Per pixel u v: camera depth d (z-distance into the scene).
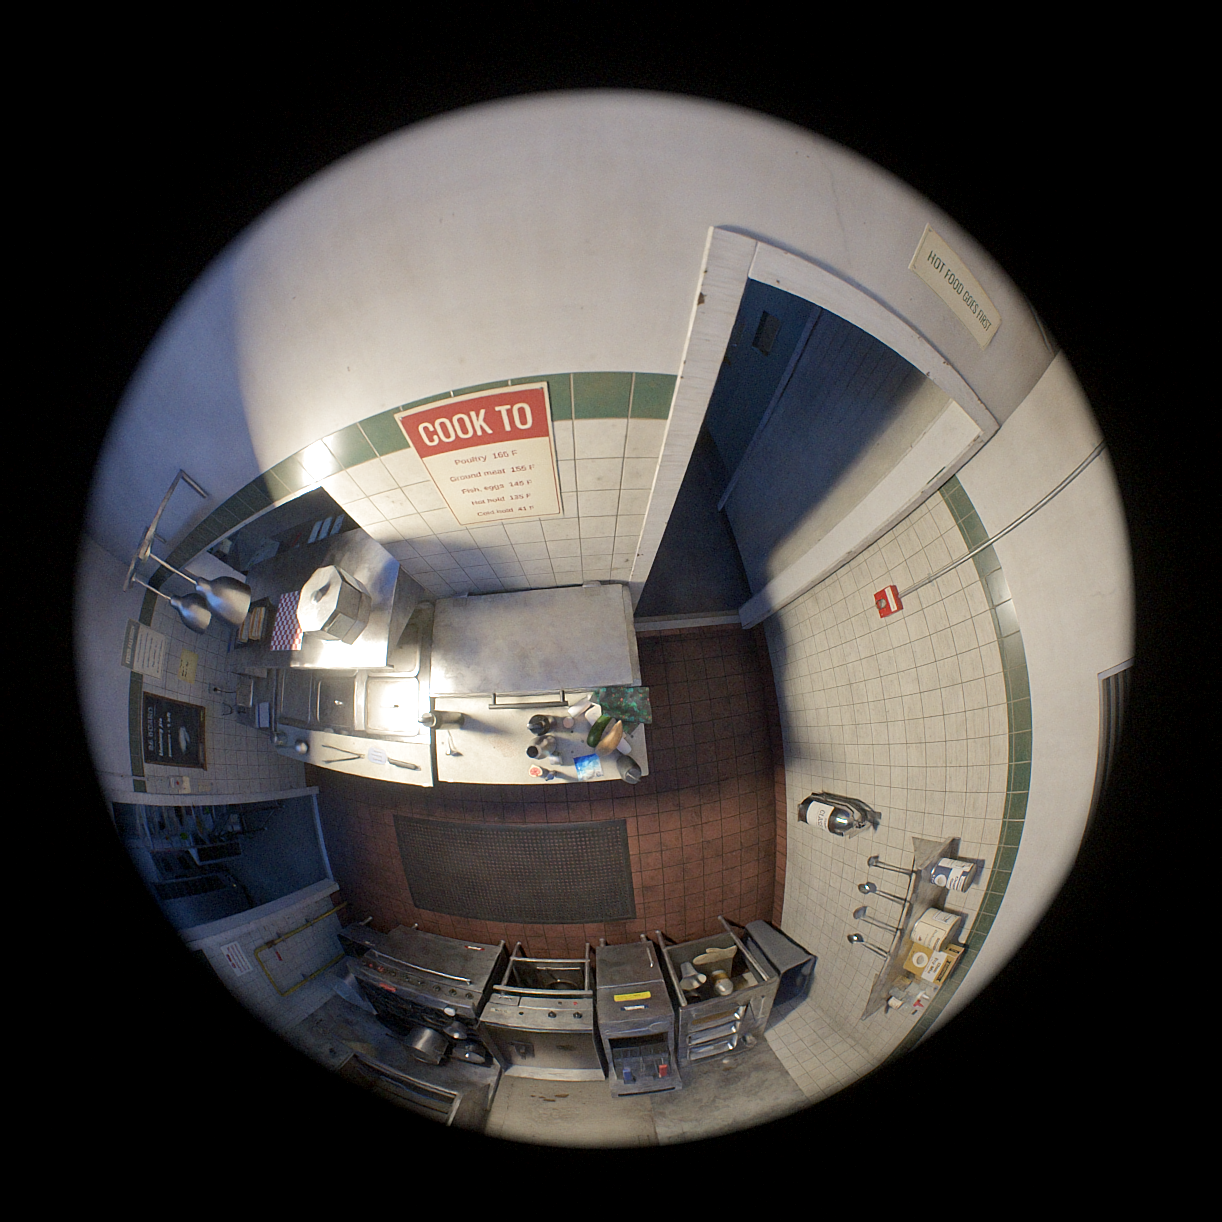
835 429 1.027
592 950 1.338
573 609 1.134
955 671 0.573
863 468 0.933
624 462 0.621
